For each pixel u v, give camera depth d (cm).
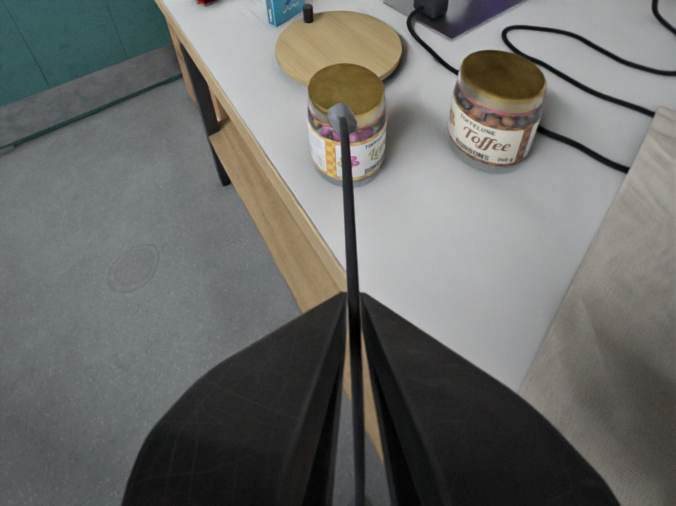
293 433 5.3
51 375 92.9
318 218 30.4
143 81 174.1
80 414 86.6
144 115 165.1
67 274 112.4
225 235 118.1
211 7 60.9
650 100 37.6
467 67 31.5
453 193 31.2
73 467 79.8
